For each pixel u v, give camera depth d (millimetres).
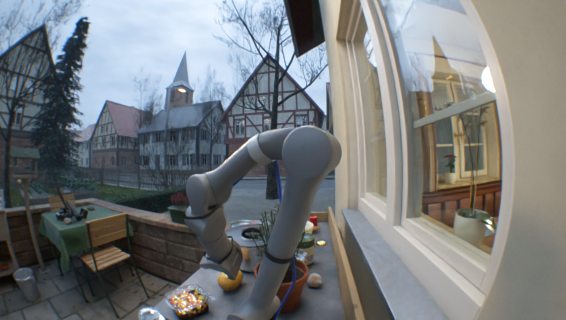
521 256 64
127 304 993
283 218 259
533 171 70
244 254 637
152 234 1616
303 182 235
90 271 1206
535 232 55
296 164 236
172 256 1571
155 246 1596
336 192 1812
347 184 1179
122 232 1171
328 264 695
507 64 88
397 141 588
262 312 278
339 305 436
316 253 806
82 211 1119
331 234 976
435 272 285
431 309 231
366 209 948
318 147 223
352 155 1176
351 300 342
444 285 240
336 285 543
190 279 560
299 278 458
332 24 1263
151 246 1607
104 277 1227
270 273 267
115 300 973
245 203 5796
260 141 288
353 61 1146
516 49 69
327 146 220
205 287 525
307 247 679
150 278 1511
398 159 585
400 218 574
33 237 719
